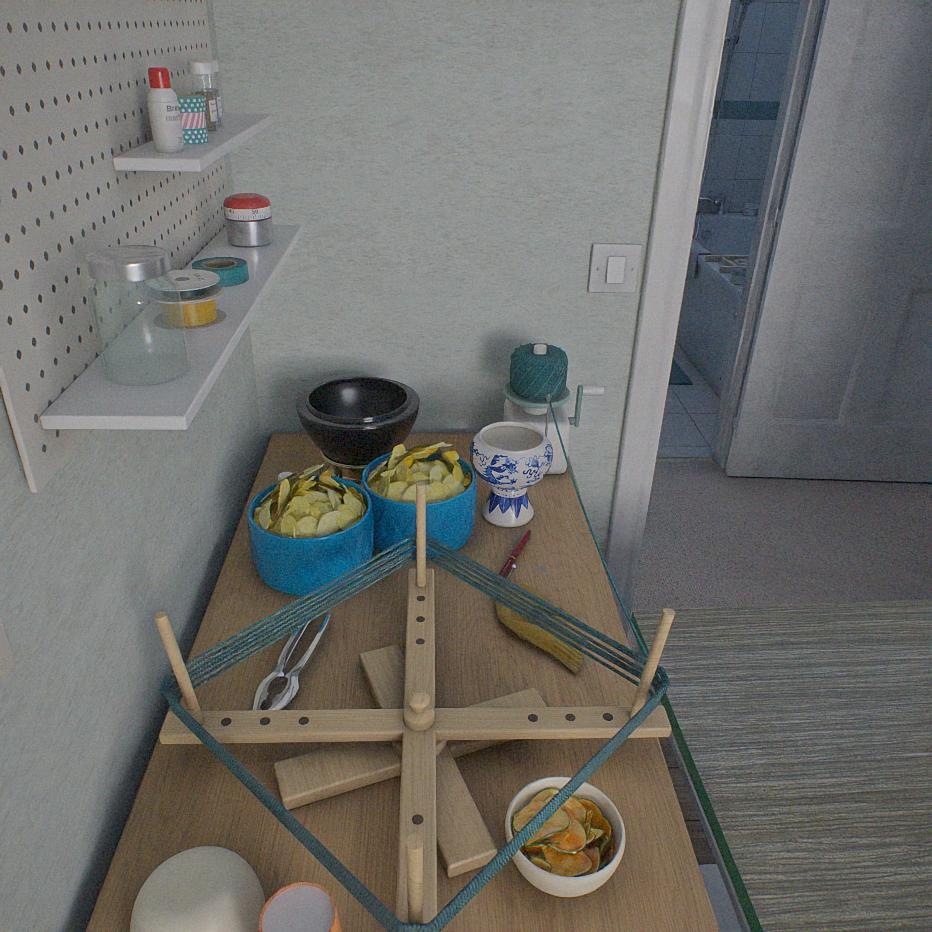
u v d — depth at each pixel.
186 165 0.763
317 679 0.945
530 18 1.202
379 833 0.769
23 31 0.591
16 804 0.620
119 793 0.827
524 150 1.294
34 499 0.647
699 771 0.919
